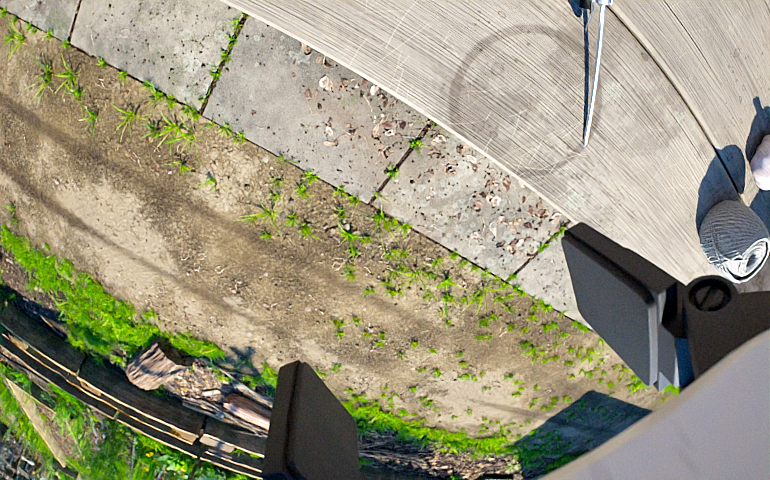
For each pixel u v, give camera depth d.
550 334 1.585
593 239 0.084
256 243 1.305
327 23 0.221
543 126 0.260
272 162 1.127
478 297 1.443
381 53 0.234
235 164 1.127
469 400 1.901
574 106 0.250
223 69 0.951
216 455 2.117
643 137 0.260
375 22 0.222
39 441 3.494
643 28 0.209
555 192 0.292
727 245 0.260
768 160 0.229
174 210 1.224
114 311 1.561
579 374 1.801
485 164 1.124
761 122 0.237
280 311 1.499
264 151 1.104
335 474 0.078
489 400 1.905
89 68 0.903
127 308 1.532
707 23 0.196
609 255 0.076
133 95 0.976
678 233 0.314
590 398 1.971
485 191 1.177
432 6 0.215
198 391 1.925
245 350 1.666
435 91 0.248
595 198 0.294
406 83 0.246
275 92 0.998
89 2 0.773
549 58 0.231
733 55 0.207
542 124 0.259
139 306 1.526
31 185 1.145
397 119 1.048
